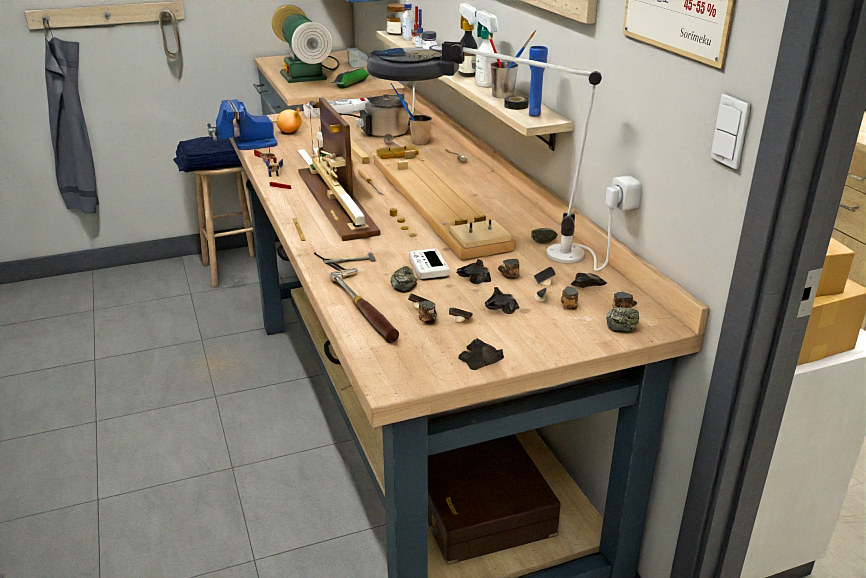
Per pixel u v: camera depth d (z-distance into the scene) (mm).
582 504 2133
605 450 2098
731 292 1505
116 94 3423
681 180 1607
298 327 3280
